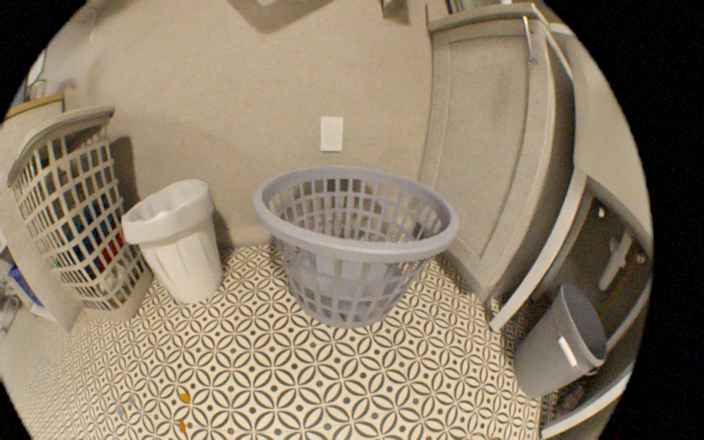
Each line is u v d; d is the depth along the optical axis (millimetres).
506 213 327
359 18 296
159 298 519
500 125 273
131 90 294
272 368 388
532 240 353
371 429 274
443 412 273
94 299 328
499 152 308
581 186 108
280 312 514
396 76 437
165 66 294
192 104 410
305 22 303
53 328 259
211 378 350
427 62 392
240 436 255
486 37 145
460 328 442
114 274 394
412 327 465
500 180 330
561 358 136
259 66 385
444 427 244
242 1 211
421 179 670
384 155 617
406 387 339
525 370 243
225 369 374
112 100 278
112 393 231
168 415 252
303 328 476
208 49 306
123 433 161
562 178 221
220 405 303
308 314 495
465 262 496
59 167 226
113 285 388
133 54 204
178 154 495
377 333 459
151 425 215
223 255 705
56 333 254
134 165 462
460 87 343
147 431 199
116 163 428
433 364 373
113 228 386
